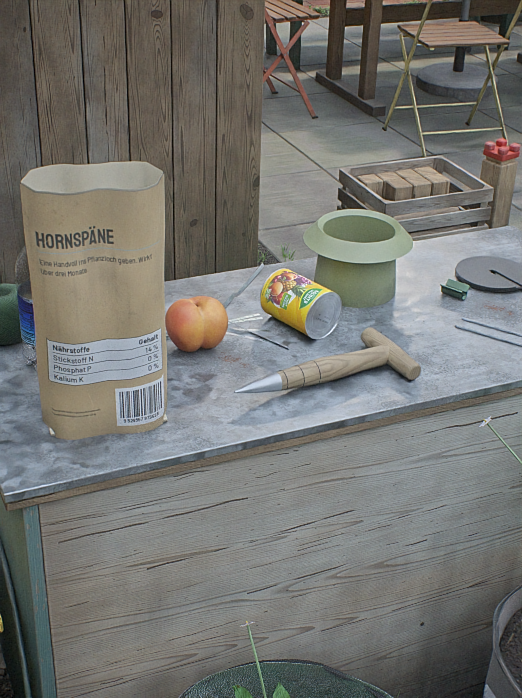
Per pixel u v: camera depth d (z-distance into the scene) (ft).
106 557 4.573
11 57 8.999
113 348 4.318
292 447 4.694
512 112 16.420
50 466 4.331
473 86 16.923
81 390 4.392
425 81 17.169
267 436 4.560
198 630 5.010
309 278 5.864
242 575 4.951
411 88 14.522
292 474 4.771
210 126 10.026
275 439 4.584
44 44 9.059
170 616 4.894
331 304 5.242
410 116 16.111
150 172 4.276
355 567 5.234
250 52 9.828
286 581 5.088
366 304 5.579
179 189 10.211
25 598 4.724
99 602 4.681
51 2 8.917
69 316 4.187
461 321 5.485
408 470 5.055
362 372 5.026
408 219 11.756
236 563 4.898
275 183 13.619
